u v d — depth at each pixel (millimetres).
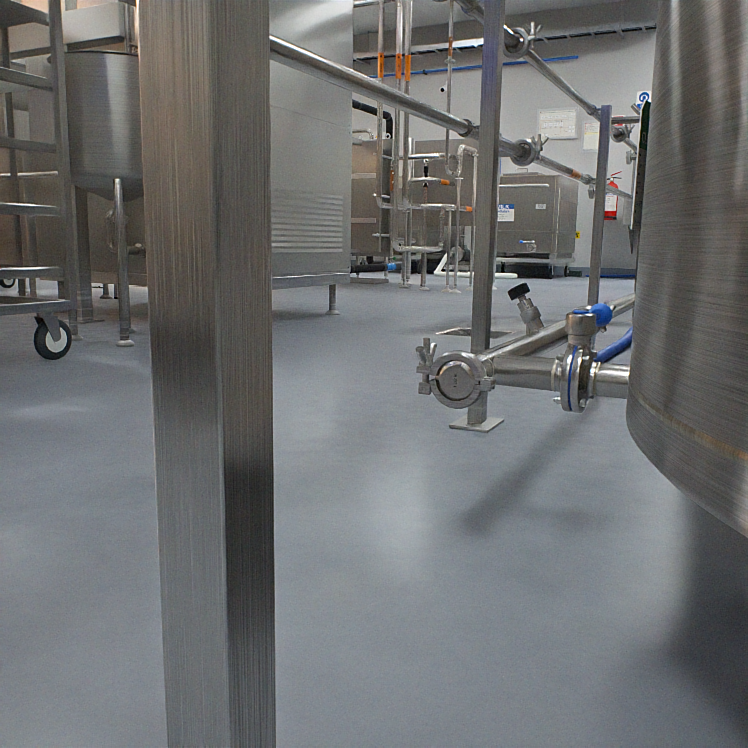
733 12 447
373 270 5674
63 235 2013
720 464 462
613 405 1595
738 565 802
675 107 537
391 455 1194
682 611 699
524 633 655
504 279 7062
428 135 8632
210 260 219
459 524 907
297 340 2538
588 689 574
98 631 646
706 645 640
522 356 827
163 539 247
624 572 781
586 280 7157
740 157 440
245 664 252
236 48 216
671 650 631
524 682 582
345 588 735
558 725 530
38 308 1949
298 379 1830
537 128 8022
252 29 222
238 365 232
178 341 230
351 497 996
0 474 1065
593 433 1355
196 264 221
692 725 532
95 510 932
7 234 3647
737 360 444
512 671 597
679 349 518
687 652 628
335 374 1907
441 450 1228
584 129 7802
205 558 239
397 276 7288
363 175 5897
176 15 211
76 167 2227
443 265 7688
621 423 1435
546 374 802
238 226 225
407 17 4661
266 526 256
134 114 2219
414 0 7556
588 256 7994
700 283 487
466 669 598
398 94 1042
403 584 745
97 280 3123
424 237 5667
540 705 553
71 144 2220
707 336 477
